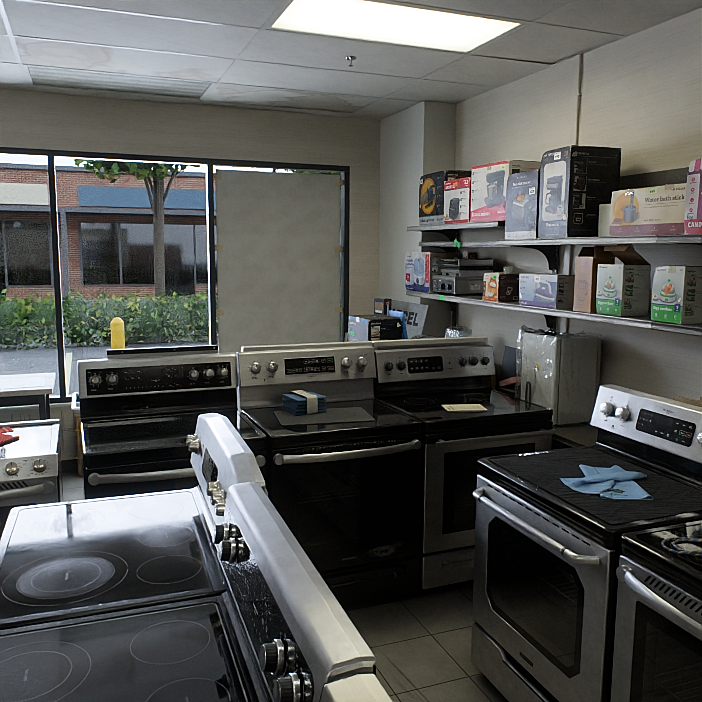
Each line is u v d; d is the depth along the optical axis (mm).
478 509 2712
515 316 4658
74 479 5203
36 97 4964
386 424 3234
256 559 1280
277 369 3579
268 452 3075
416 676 2811
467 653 2975
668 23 3359
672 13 3269
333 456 3074
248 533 1361
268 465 3083
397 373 3826
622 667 2005
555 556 2264
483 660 2724
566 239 3464
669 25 3354
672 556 1841
